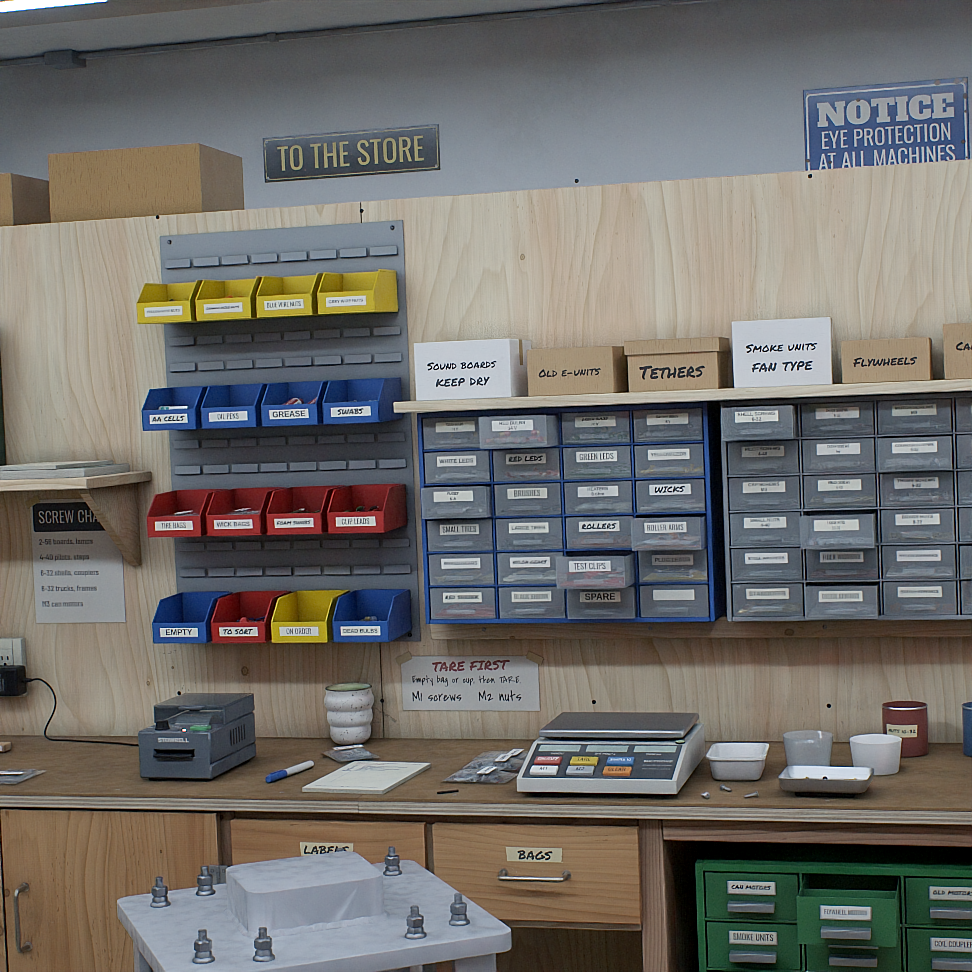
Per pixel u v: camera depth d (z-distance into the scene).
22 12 5.255
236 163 3.823
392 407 3.351
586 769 2.892
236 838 3.015
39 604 3.627
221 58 6.337
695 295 3.271
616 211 3.298
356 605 3.446
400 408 3.210
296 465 3.466
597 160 6.030
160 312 3.371
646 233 3.287
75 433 3.588
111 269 3.550
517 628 3.314
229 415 3.349
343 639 3.319
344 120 6.239
